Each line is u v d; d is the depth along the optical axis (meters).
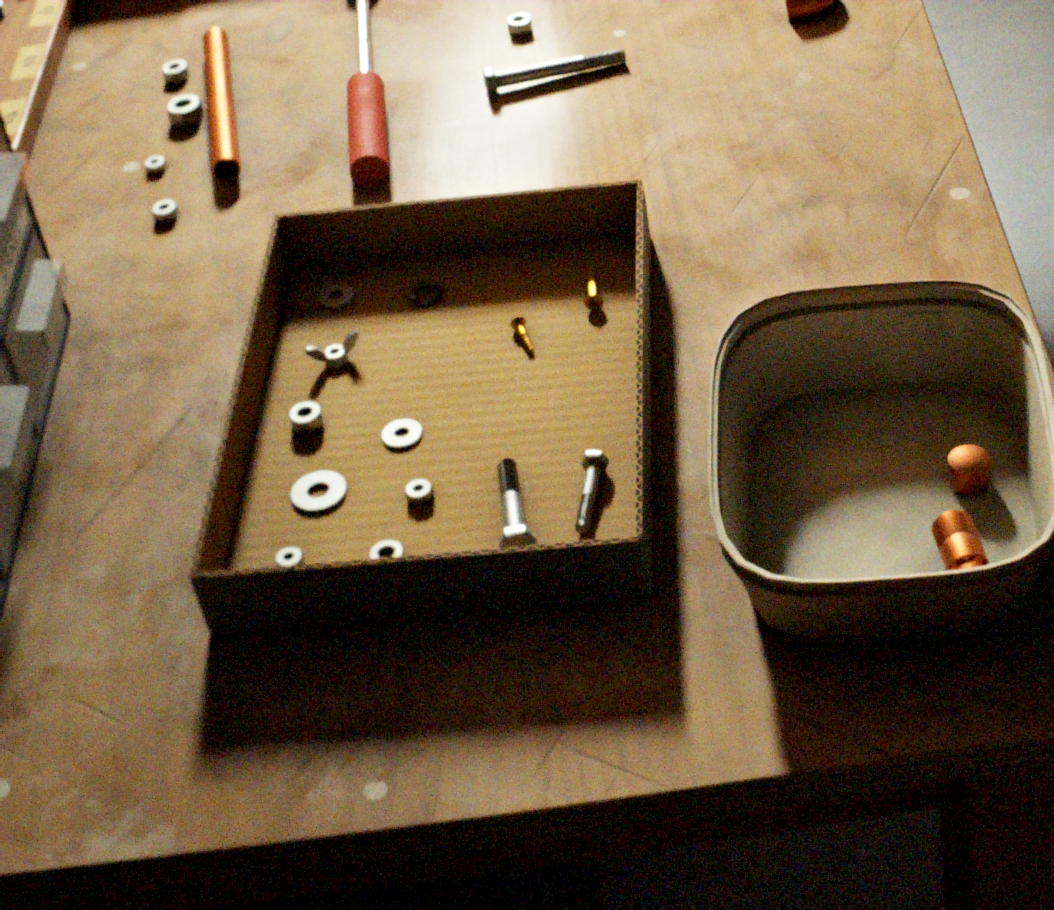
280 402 0.971
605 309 1.017
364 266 1.056
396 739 0.805
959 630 0.832
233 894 0.863
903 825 1.729
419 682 0.829
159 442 0.957
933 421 0.941
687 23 1.244
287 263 1.050
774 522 0.894
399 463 0.933
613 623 0.852
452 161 1.137
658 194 1.101
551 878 1.307
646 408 0.928
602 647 0.841
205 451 0.951
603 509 0.902
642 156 1.131
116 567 0.890
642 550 0.846
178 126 1.181
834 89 1.175
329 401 0.970
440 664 0.837
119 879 0.764
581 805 0.776
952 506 0.896
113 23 1.289
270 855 0.767
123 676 0.837
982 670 0.821
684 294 1.030
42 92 1.205
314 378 0.985
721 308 1.019
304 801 0.781
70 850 0.764
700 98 1.175
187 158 1.155
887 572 0.866
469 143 1.151
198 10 1.295
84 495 0.929
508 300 1.027
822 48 1.212
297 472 0.931
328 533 0.897
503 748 0.800
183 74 1.222
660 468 0.928
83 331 1.030
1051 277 2.330
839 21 1.236
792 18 1.234
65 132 1.186
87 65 1.248
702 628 0.848
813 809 0.884
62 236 1.100
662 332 1.006
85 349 1.018
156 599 0.873
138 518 0.915
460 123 1.168
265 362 0.987
